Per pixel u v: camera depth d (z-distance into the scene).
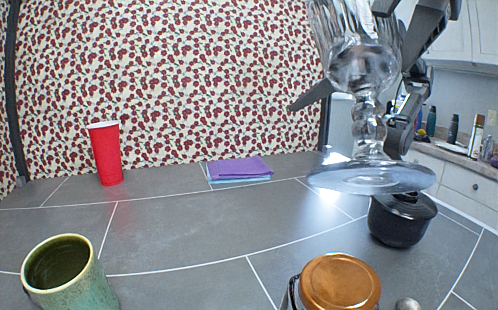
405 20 1.079
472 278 0.160
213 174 0.550
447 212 0.339
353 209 0.396
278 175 0.574
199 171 0.594
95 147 0.432
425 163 0.952
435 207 0.239
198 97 0.610
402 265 0.232
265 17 0.598
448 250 0.232
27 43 0.343
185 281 0.232
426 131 1.284
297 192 0.476
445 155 0.803
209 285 0.229
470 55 0.693
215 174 0.548
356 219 0.361
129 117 0.552
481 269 0.166
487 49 0.564
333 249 0.288
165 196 0.445
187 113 0.613
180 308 0.192
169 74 0.558
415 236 0.238
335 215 0.379
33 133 0.435
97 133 0.419
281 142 0.759
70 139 0.496
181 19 0.516
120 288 0.203
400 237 0.246
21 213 0.294
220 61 0.599
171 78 0.564
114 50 0.476
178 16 0.510
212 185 0.508
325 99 0.744
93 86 0.483
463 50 0.733
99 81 0.486
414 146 0.999
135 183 0.501
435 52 0.936
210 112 0.637
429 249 0.248
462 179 0.720
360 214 0.376
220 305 0.201
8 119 0.362
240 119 0.679
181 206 0.409
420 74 0.438
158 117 0.585
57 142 0.480
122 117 0.544
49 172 0.489
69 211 0.344
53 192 0.409
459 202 0.734
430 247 0.252
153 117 0.579
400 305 0.167
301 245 0.303
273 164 0.660
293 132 0.765
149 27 0.492
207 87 0.610
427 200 0.256
